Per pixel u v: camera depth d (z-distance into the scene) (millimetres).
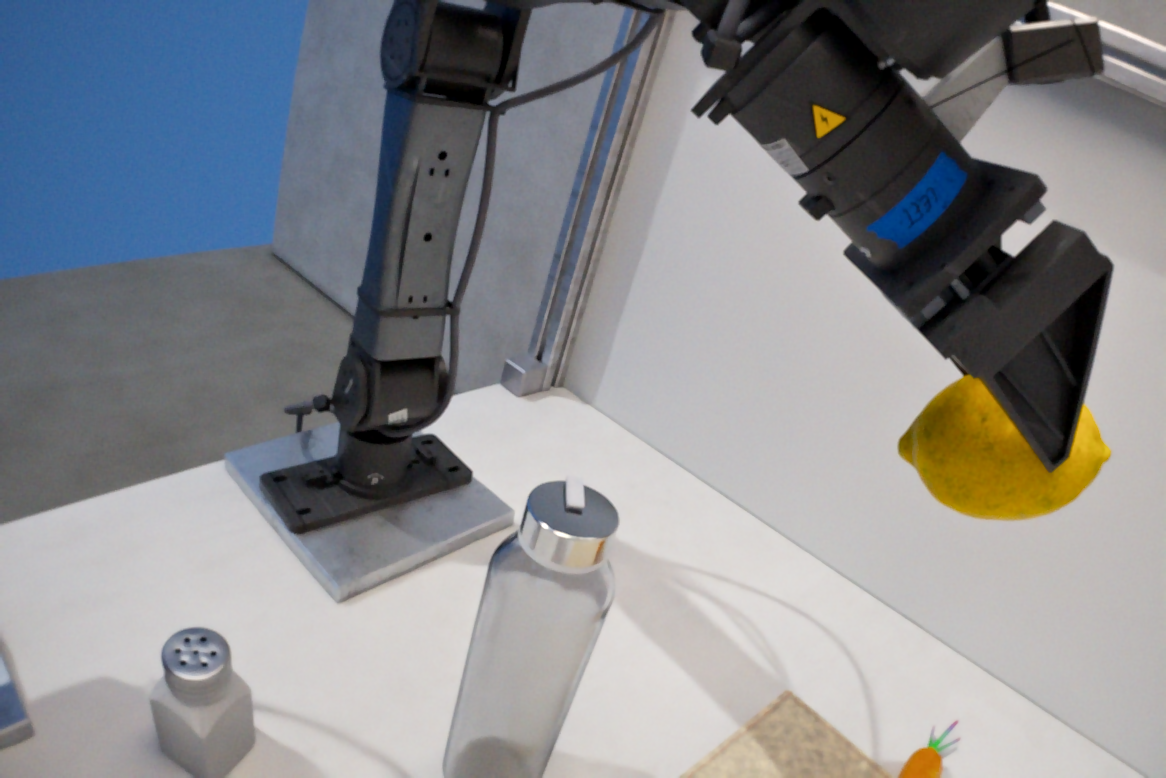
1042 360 275
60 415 1590
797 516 795
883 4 220
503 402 879
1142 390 559
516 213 1958
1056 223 251
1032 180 243
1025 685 672
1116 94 518
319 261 2574
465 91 486
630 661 585
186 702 351
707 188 774
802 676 624
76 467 1470
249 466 614
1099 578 610
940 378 670
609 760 494
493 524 663
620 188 837
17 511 1295
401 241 509
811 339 742
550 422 872
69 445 1518
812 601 722
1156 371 549
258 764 404
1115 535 595
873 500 738
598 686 552
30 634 408
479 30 459
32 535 476
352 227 2409
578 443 851
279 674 467
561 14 1726
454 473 687
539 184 1889
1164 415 551
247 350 2129
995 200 257
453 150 493
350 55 2239
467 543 645
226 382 1954
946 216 266
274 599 521
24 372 1669
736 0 249
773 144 275
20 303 1925
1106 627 612
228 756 384
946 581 706
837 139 259
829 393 743
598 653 583
